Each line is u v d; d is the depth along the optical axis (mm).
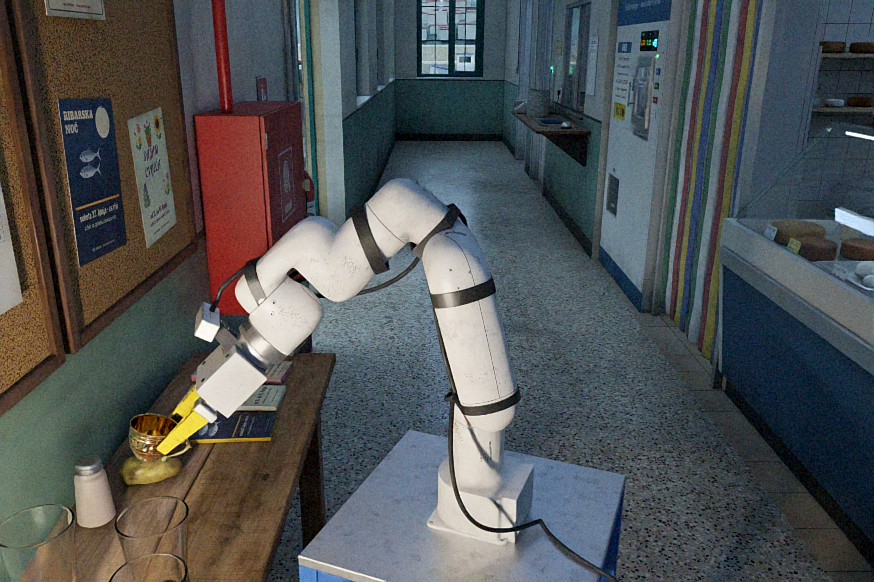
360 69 6946
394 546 1074
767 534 2308
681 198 3792
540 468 1277
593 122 5280
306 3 4696
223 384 972
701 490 2536
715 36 3320
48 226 1142
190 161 1853
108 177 1351
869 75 4929
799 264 2409
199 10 1918
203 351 1962
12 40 1054
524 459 1305
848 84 4947
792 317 2483
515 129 10262
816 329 2278
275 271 969
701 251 3476
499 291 4610
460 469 1099
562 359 3603
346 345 3753
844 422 2208
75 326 1210
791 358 2522
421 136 12170
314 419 1493
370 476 1249
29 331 1090
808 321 2327
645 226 4152
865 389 2073
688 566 2162
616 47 4828
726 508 2437
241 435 1407
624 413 3071
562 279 4861
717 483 2578
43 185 1121
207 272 1994
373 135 7549
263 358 997
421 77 11851
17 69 1067
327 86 4876
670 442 2846
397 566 1032
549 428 2944
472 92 11949
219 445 1388
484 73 11856
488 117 12079
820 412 2352
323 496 1878
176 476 1286
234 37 2257
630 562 2177
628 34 4532
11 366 1044
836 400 2242
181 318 1788
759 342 2780
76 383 1261
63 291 1176
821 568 2157
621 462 2705
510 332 3942
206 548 1102
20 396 1049
